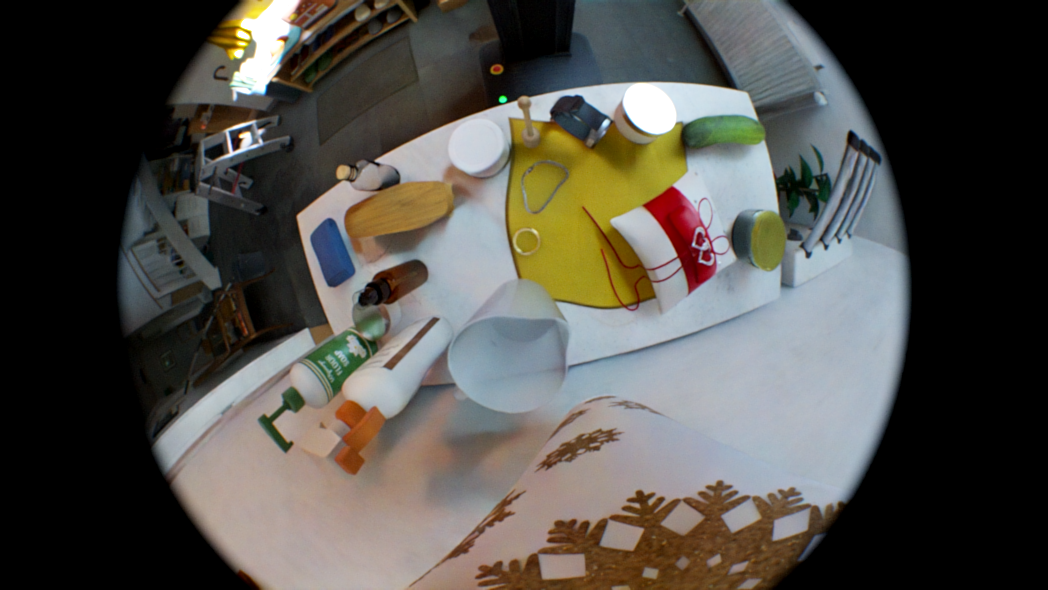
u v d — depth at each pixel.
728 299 0.287
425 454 0.259
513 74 0.698
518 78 0.702
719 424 0.170
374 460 0.251
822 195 0.323
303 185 1.168
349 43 0.765
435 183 0.252
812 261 0.254
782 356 0.188
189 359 1.693
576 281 0.307
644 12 0.626
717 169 0.238
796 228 0.592
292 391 0.200
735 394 0.191
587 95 0.239
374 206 0.267
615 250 0.291
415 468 0.236
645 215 0.239
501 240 0.306
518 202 0.288
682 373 0.269
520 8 0.380
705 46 0.624
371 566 0.094
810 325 0.188
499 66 0.683
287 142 1.018
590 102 0.241
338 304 0.368
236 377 0.756
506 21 0.440
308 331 1.488
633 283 0.299
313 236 0.308
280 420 0.351
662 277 0.251
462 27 0.807
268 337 1.662
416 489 0.203
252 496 0.119
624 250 0.290
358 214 0.272
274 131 1.056
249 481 0.146
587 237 0.291
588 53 0.630
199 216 1.232
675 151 0.241
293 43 0.431
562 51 0.626
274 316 1.548
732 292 0.283
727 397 0.195
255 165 1.155
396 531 0.144
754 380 0.190
